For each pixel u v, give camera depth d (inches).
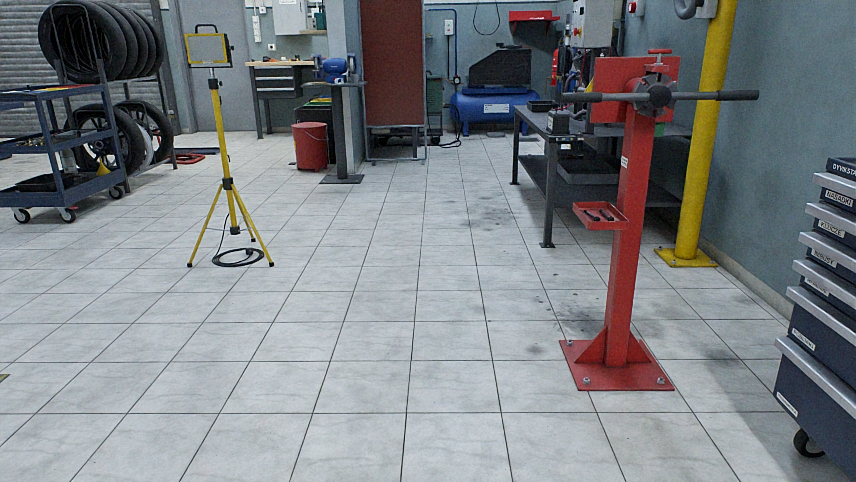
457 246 122.76
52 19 155.69
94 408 70.14
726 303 94.48
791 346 55.92
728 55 98.70
